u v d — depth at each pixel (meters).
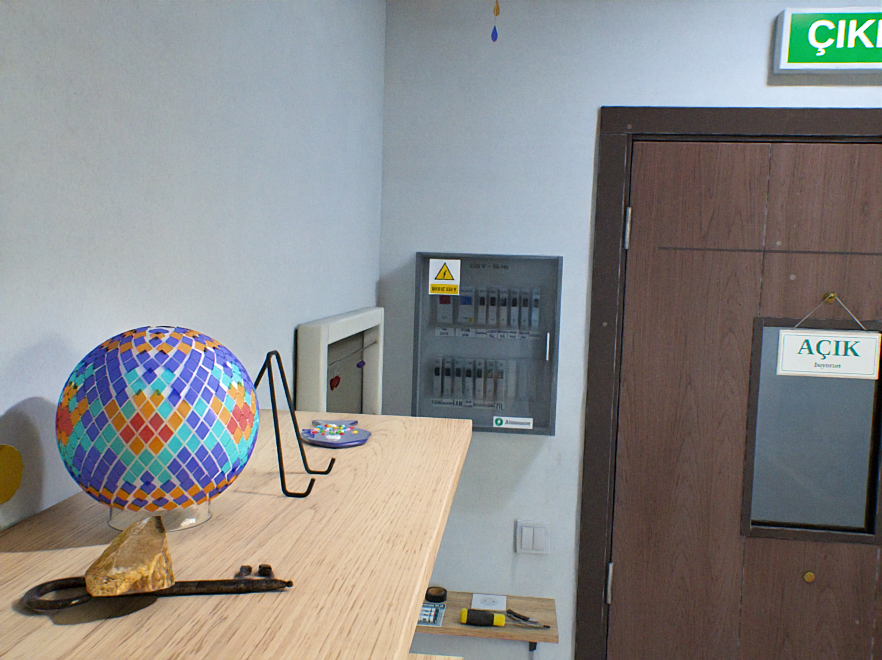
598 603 1.940
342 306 1.550
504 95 1.876
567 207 1.883
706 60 1.826
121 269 0.690
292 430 0.876
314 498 0.629
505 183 1.892
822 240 1.835
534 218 1.892
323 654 0.382
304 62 1.223
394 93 1.900
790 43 1.759
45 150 0.576
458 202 1.906
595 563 1.932
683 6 1.822
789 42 1.759
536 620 1.812
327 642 0.394
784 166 1.830
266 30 1.043
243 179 0.978
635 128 1.841
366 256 1.770
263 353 1.081
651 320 1.886
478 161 1.894
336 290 1.494
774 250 1.846
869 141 1.806
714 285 1.866
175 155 0.787
